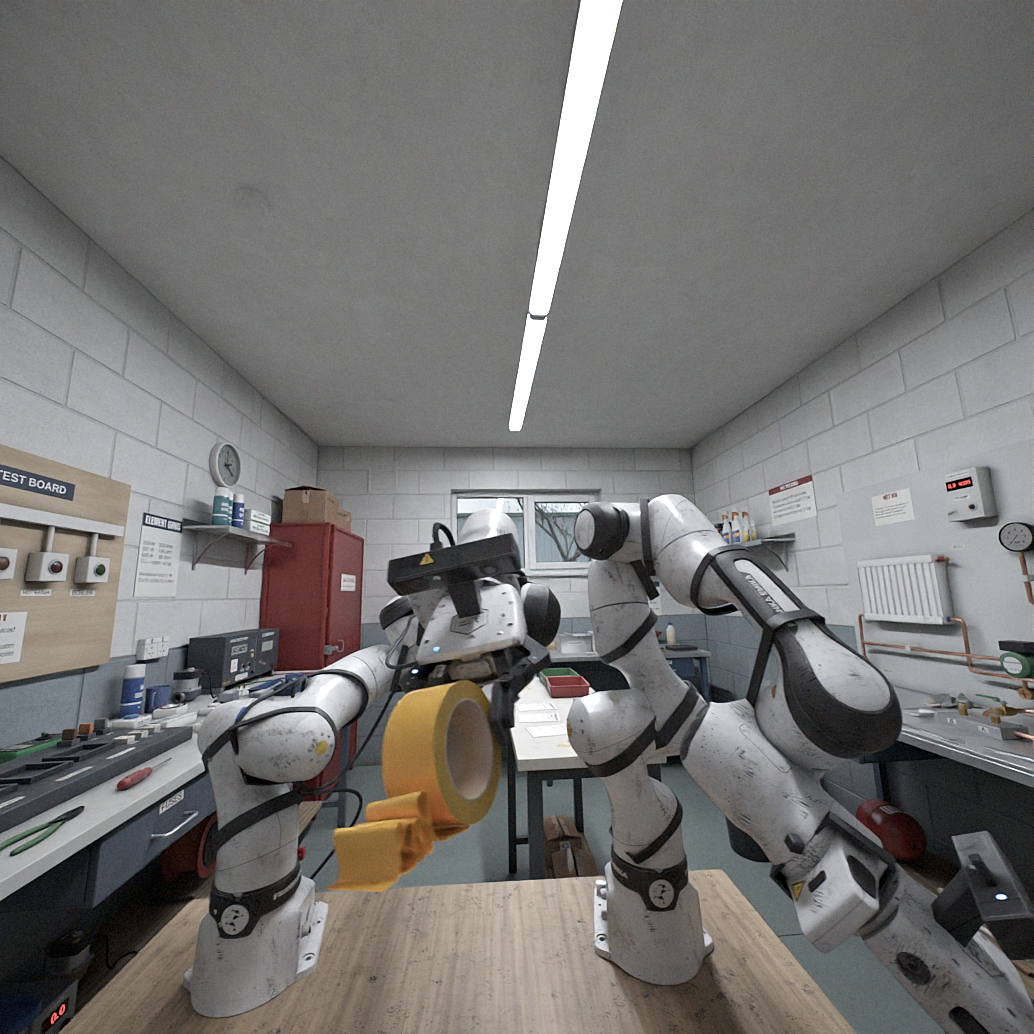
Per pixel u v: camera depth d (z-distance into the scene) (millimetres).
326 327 2275
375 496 4009
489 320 2248
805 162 1451
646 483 4251
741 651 3519
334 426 3588
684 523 661
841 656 440
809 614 481
